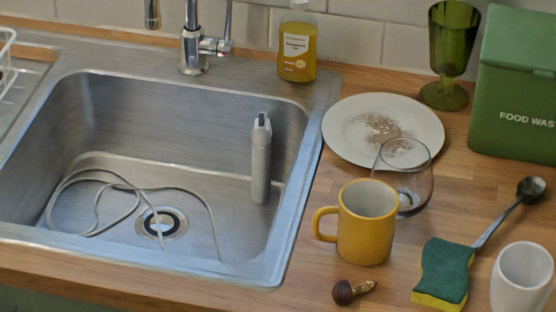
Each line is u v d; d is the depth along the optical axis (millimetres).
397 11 1729
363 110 1694
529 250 1341
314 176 1576
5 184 1599
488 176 1587
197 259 1437
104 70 1775
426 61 1778
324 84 1756
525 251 1345
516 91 1534
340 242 1433
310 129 1662
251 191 1804
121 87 1781
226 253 1688
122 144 1852
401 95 1714
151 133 1823
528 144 1588
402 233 1488
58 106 1770
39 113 1697
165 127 1809
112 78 1774
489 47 1536
